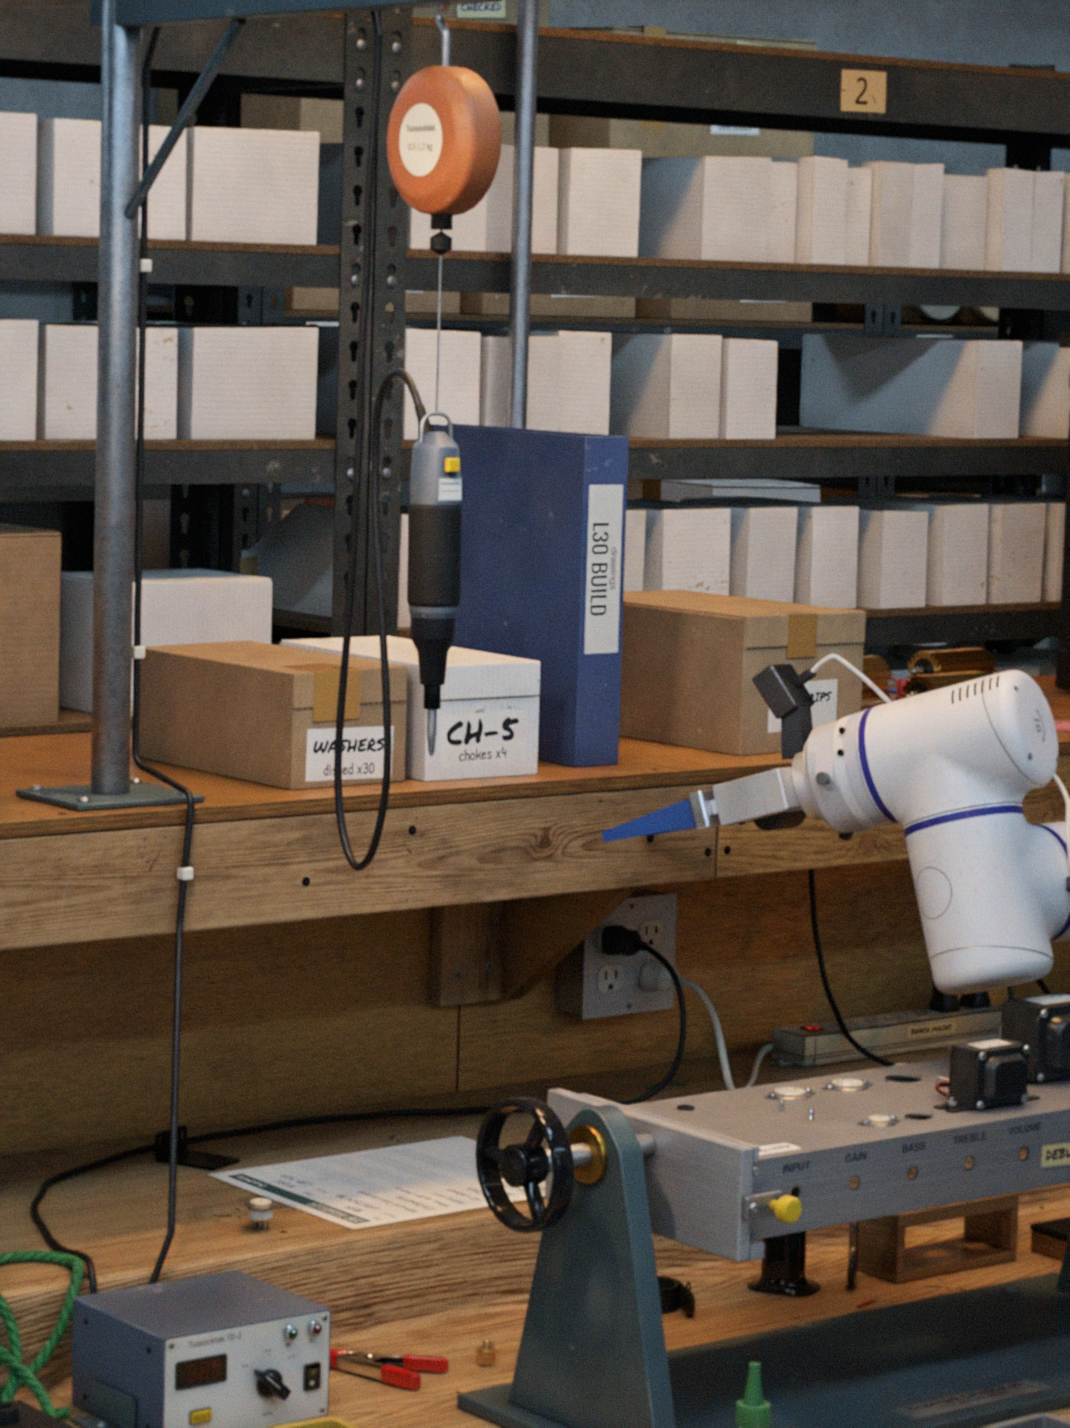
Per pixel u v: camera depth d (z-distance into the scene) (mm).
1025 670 4253
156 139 3440
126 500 2922
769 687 3087
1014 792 2987
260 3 2713
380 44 2651
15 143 3357
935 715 2992
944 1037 3805
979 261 4148
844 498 4258
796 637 3389
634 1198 2670
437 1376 2891
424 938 3488
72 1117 3265
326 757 3062
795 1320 3079
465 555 3364
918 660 3804
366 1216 3044
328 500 5671
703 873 3275
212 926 2953
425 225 3636
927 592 4159
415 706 3126
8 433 3376
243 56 3480
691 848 3263
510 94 3691
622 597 3255
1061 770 3548
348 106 3558
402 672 3102
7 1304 2771
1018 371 4172
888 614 4085
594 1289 2699
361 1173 3191
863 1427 2753
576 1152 2678
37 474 3391
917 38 6566
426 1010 3499
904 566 4096
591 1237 2699
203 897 2945
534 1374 2762
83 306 5545
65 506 5581
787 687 3083
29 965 3220
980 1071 2850
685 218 3909
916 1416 2783
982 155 6698
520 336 3673
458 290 3667
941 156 6635
